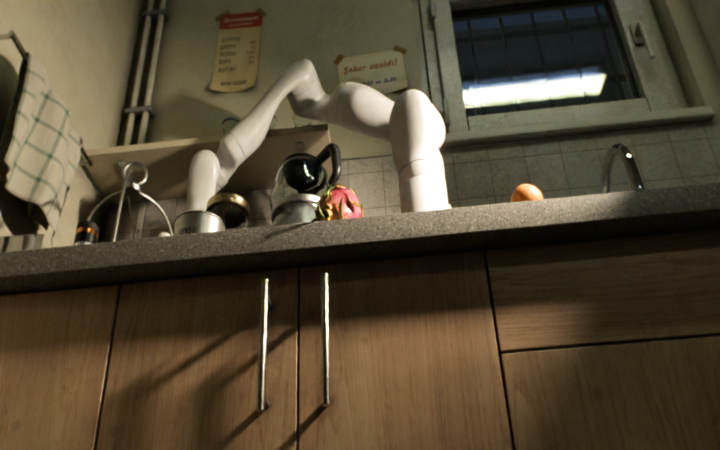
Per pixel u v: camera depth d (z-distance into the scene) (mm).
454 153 1729
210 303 972
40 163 1305
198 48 2035
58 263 985
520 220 938
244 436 871
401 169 1200
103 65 1813
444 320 920
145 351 945
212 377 915
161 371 928
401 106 1251
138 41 2079
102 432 894
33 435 902
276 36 2025
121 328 967
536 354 883
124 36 1980
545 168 1676
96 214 1709
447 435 844
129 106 1947
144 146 1599
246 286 979
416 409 864
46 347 965
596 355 874
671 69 1895
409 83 1876
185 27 2087
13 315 997
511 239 955
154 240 987
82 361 948
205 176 1430
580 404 845
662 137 1685
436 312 927
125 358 943
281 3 2095
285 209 1264
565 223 929
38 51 1465
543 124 1720
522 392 861
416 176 1163
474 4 2086
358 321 933
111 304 988
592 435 825
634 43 1911
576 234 951
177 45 2051
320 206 1009
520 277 940
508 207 951
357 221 966
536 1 2085
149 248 981
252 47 2010
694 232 946
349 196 1015
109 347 956
